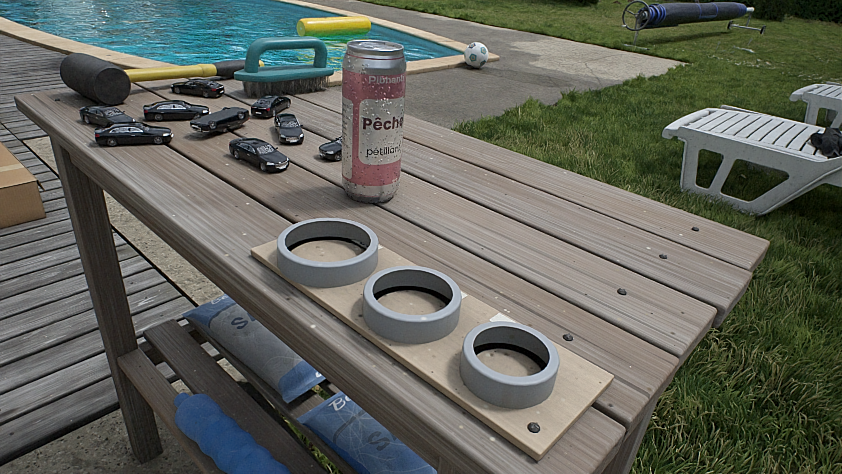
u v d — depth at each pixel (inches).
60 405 46.67
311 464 31.09
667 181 102.13
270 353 35.14
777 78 221.47
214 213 19.36
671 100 164.84
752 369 56.90
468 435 11.42
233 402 34.72
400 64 18.76
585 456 11.15
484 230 19.74
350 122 19.46
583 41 269.93
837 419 50.28
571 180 24.76
